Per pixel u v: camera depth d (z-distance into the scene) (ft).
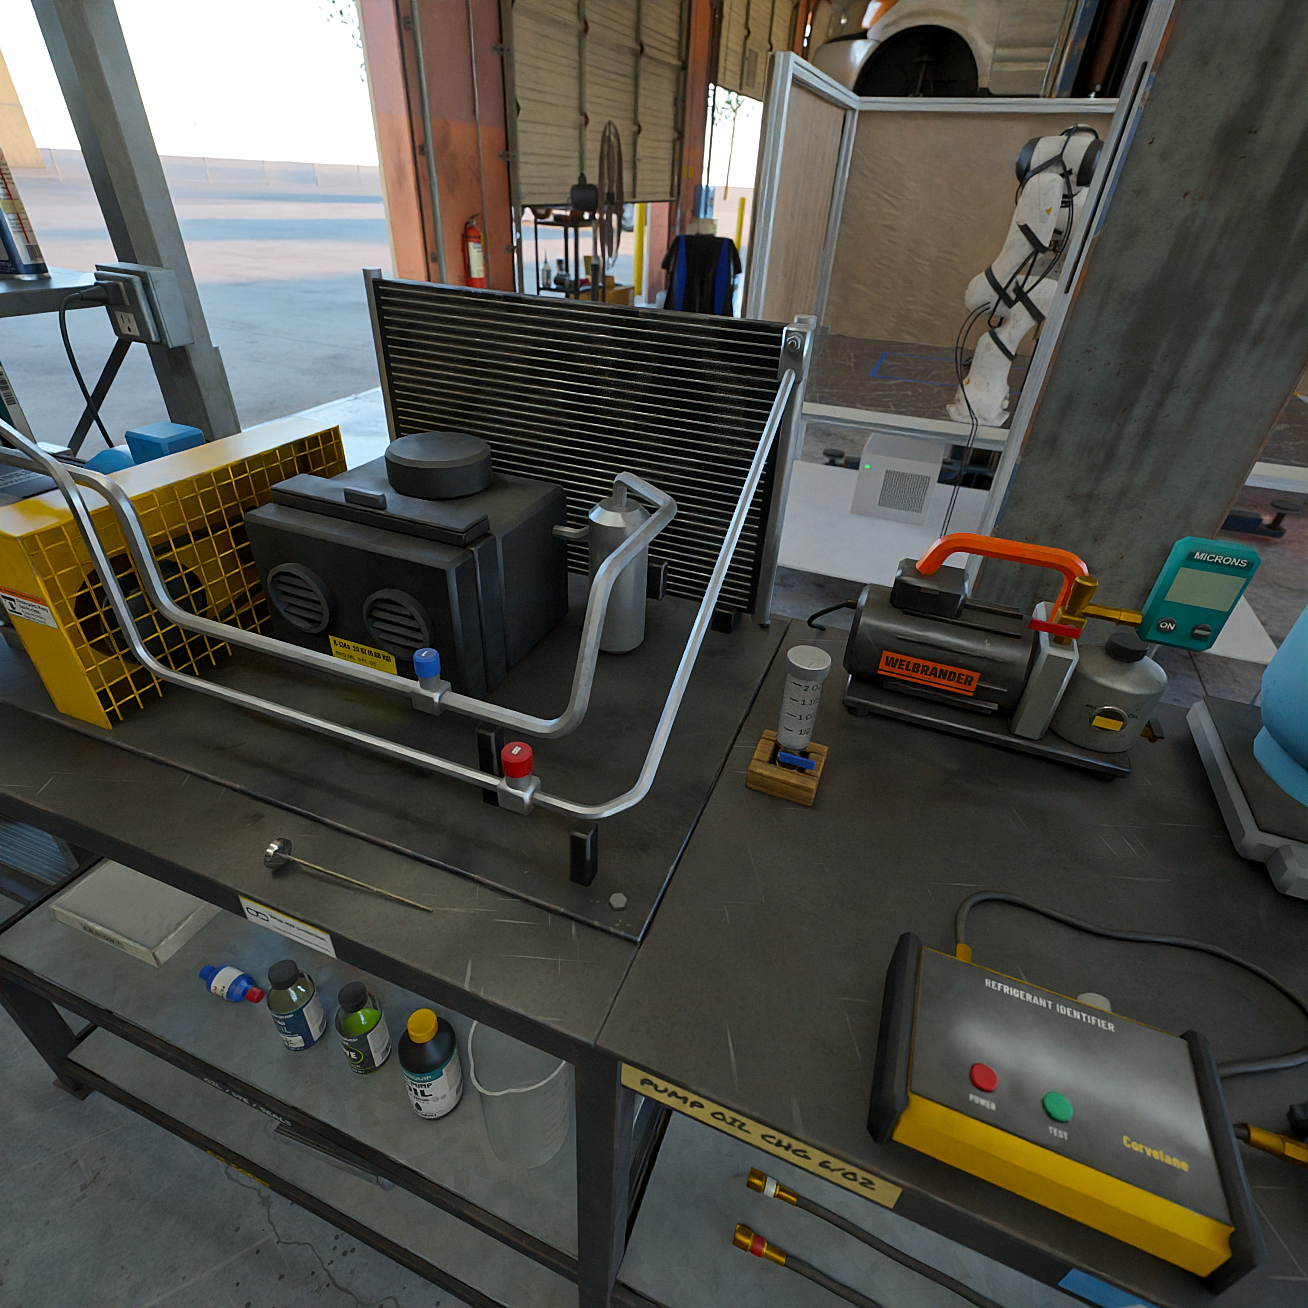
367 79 15.272
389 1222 3.592
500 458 3.297
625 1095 1.920
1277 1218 1.509
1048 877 2.207
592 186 17.016
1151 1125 1.466
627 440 3.014
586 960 1.903
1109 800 2.500
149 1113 3.967
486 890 2.072
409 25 14.725
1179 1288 1.405
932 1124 1.476
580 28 20.015
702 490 3.000
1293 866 2.123
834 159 9.934
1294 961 2.010
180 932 3.619
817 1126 1.599
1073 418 3.593
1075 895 2.156
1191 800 2.520
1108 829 2.386
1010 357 7.215
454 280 17.958
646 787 2.019
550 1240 2.726
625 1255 2.699
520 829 2.233
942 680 2.594
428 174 15.983
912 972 1.708
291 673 2.852
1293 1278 1.430
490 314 2.968
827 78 7.761
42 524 2.200
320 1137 3.010
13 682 2.731
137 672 2.815
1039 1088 1.513
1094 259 3.265
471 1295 3.393
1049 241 6.685
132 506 2.305
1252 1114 1.673
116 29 3.176
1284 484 6.650
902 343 10.820
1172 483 3.578
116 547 2.636
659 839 2.224
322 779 2.376
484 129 17.699
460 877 2.106
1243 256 3.087
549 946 1.933
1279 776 2.356
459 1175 2.884
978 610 2.622
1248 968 1.969
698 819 2.342
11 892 5.063
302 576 2.558
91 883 3.850
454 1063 2.939
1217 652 7.637
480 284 18.221
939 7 16.533
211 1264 3.701
